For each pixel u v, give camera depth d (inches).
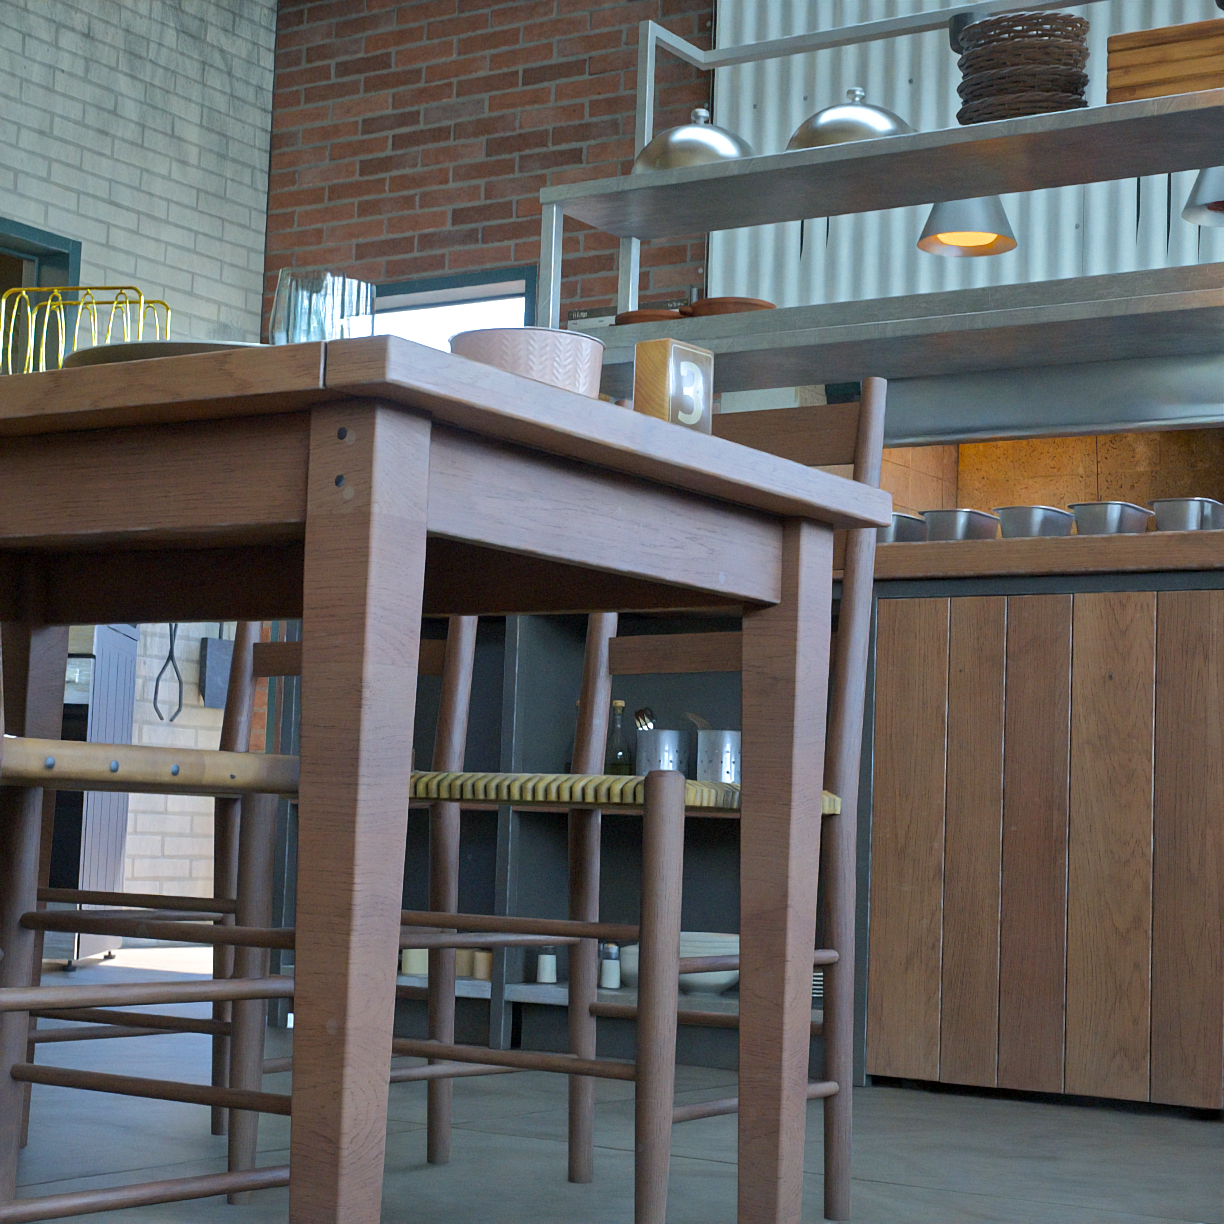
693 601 90.93
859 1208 101.05
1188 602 141.57
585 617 177.13
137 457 72.59
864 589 100.23
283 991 68.31
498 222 279.18
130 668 253.95
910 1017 148.99
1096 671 144.37
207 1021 98.03
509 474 73.15
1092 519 148.70
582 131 273.48
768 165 160.54
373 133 291.39
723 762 162.17
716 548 83.87
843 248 248.95
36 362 272.14
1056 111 153.81
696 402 81.36
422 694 185.52
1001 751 147.33
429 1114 110.08
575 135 273.98
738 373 167.83
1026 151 153.88
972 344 155.18
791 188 164.72
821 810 96.75
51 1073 77.74
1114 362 158.89
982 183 161.72
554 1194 101.98
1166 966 140.13
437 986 110.13
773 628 87.86
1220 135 148.92
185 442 71.52
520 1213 96.62
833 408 103.37
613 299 268.88
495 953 167.20
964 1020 146.94
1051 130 149.21
